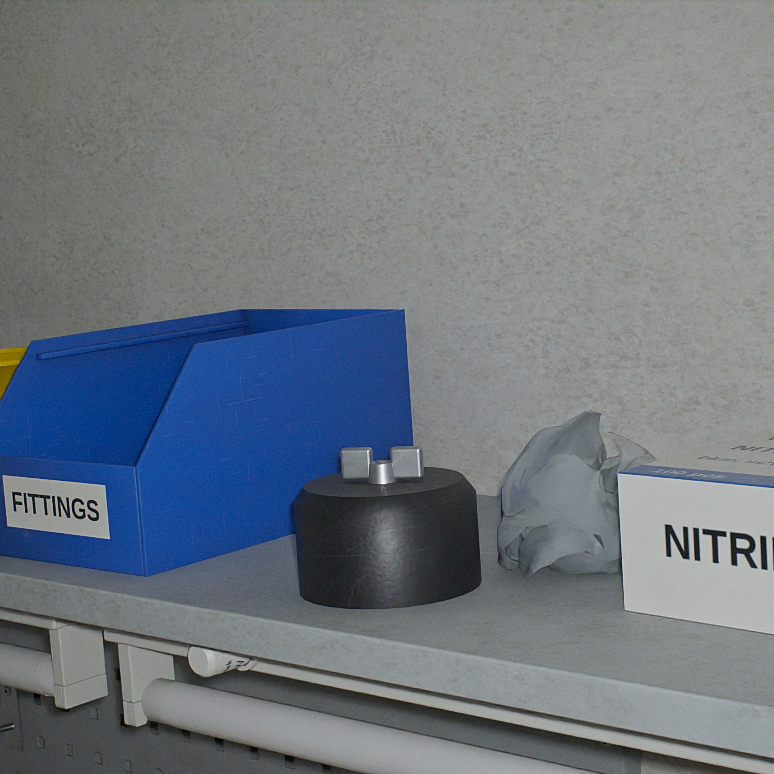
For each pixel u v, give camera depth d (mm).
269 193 1276
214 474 1040
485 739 1181
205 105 1308
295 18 1236
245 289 1307
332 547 900
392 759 940
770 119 1001
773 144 1002
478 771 902
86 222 1419
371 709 1249
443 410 1194
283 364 1082
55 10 1409
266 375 1071
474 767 905
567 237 1106
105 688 1146
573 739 1130
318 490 921
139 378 1189
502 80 1123
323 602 909
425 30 1159
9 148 1473
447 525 901
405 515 890
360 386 1136
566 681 768
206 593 954
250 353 1060
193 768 1390
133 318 1396
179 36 1317
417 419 1211
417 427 1212
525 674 783
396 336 1162
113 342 1163
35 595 1020
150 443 1001
